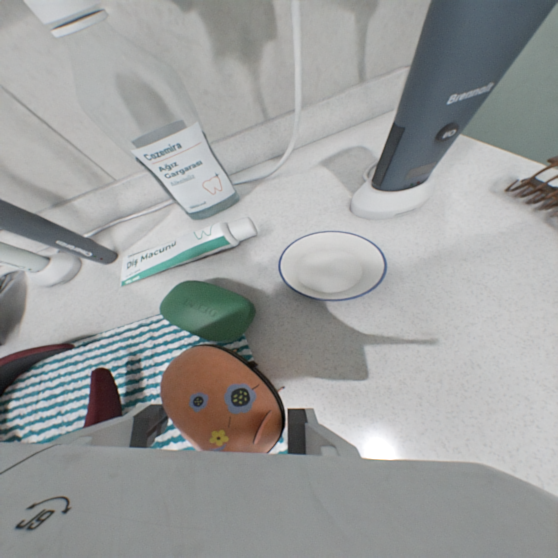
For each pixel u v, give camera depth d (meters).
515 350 0.136
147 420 0.094
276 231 0.225
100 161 0.227
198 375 0.098
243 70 0.202
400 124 0.130
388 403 0.135
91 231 0.290
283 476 0.053
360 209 0.201
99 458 0.059
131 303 0.215
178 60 0.180
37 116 0.181
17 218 0.165
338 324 0.165
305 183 0.253
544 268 0.156
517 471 0.111
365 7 0.193
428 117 0.119
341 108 0.261
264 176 0.254
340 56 0.221
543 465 0.110
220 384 0.096
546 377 0.126
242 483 0.051
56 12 0.101
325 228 0.214
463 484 0.051
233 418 0.087
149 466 0.056
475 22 0.084
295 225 0.224
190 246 0.200
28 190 0.228
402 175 0.161
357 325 0.162
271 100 0.235
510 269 0.160
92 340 0.198
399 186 0.173
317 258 0.194
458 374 0.135
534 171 0.199
